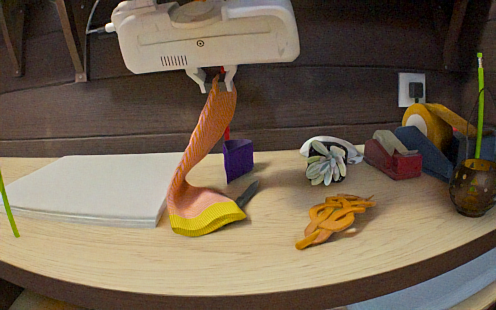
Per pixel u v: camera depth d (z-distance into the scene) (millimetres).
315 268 205
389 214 283
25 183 353
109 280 182
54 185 358
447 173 337
